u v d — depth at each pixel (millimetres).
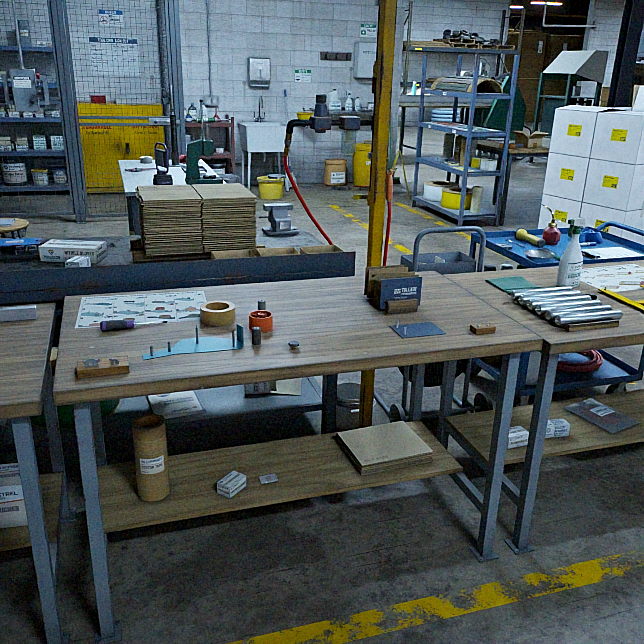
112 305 2258
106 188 8642
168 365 1828
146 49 8628
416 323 2172
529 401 3391
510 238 3638
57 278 2395
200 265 2539
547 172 6445
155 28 8574
